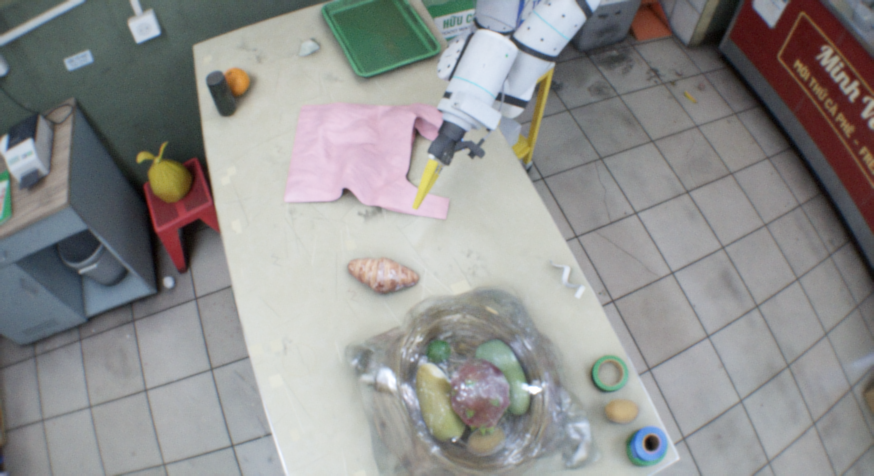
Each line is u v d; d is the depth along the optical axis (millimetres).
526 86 1169
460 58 1080
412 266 1140
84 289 1867
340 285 1114
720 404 1778
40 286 1506
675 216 2179
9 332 1612
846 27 1711
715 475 1642
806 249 2112
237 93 1338
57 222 1325
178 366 1810
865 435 1655
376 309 1090
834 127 2024
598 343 1062
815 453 1643
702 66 2661
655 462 910
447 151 1066
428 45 1466
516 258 1154
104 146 1733
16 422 1606
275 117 1335
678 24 2719
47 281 1562
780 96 2324
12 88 1298
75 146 1439
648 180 2266
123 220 1758
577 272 1140
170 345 1849
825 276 2043
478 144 1070
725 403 1779
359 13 1538
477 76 1037
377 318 1081
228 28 1598
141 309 1913
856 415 1705
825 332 1909
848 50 1774
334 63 1433
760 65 2383
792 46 2111
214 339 1872
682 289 2014
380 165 1257
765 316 1952
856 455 1616
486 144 1302
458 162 1274
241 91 1341
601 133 2386
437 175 1105
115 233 1640
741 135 2426
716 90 2576
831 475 1586
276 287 1107
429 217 1199
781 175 2315
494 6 1449
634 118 2441
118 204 1746
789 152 2393
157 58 1555
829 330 1912
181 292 1958
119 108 1635
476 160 1278
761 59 2359
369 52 1450
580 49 2635
